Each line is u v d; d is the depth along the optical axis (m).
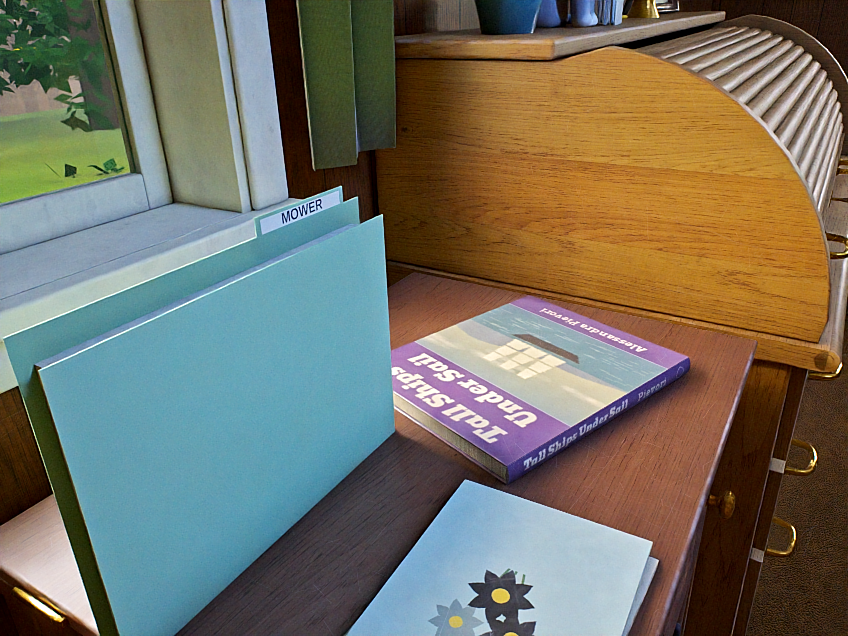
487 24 1.008
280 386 0.492
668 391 0.706
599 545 0.495
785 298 0.830
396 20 1.078
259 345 0.464
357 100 0.958
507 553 0.490
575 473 0.589
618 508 0.547
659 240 0.884
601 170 0.890
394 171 1.064
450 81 0.956
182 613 0.451
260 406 0.477
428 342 0.776
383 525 0.537
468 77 0.939
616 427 0.650
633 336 0.776
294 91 0.912
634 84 0.828
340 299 0.534
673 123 0.822
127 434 0.384
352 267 0.540
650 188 0.865
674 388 0.711
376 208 1.132
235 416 0.457
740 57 1.210
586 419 0.628
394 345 0.818
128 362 0.375
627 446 0.622
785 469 1.046
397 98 1.011
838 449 1.857
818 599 1.404
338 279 0.527
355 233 0.534
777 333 0.850
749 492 0.952
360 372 0.580
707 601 1.058
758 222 0.813
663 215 0.869
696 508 0.545
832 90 1.692
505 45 0.882
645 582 0.471
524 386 0.682
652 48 1.140
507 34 1.002
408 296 0.953
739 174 0.805
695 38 1.375
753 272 0.838
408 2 1.096
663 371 0.702
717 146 0.806
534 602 0.450
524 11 0.986
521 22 0.994
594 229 0.925
